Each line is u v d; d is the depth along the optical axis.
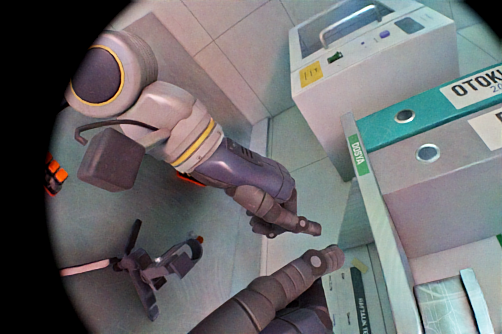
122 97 0.140
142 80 0.145
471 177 0.238
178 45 0.794
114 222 0.422
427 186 0.248
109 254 0.392
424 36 0.350
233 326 0.082
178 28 0.763
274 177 0.223
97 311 0.333
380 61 0.388
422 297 0.201
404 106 0.311
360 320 0.450
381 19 0.435
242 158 0.209
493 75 0.258
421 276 0.439
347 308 0.476
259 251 0.676
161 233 0.514
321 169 0.748
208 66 0.895
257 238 0.704
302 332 0.088
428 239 0.376
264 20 0.771
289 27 0.796
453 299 0.186
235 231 0.759
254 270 0.643
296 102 0.451
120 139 0.098
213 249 0.645
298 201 0.722
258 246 0.684
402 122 0.296
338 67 0.415
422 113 0.288
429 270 0.437
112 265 0.390
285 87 0.994
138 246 0.452
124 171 0.099
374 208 0.246
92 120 0.433
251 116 1.107
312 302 0.114
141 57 0.142
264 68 0.920
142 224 0.478
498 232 0.383
